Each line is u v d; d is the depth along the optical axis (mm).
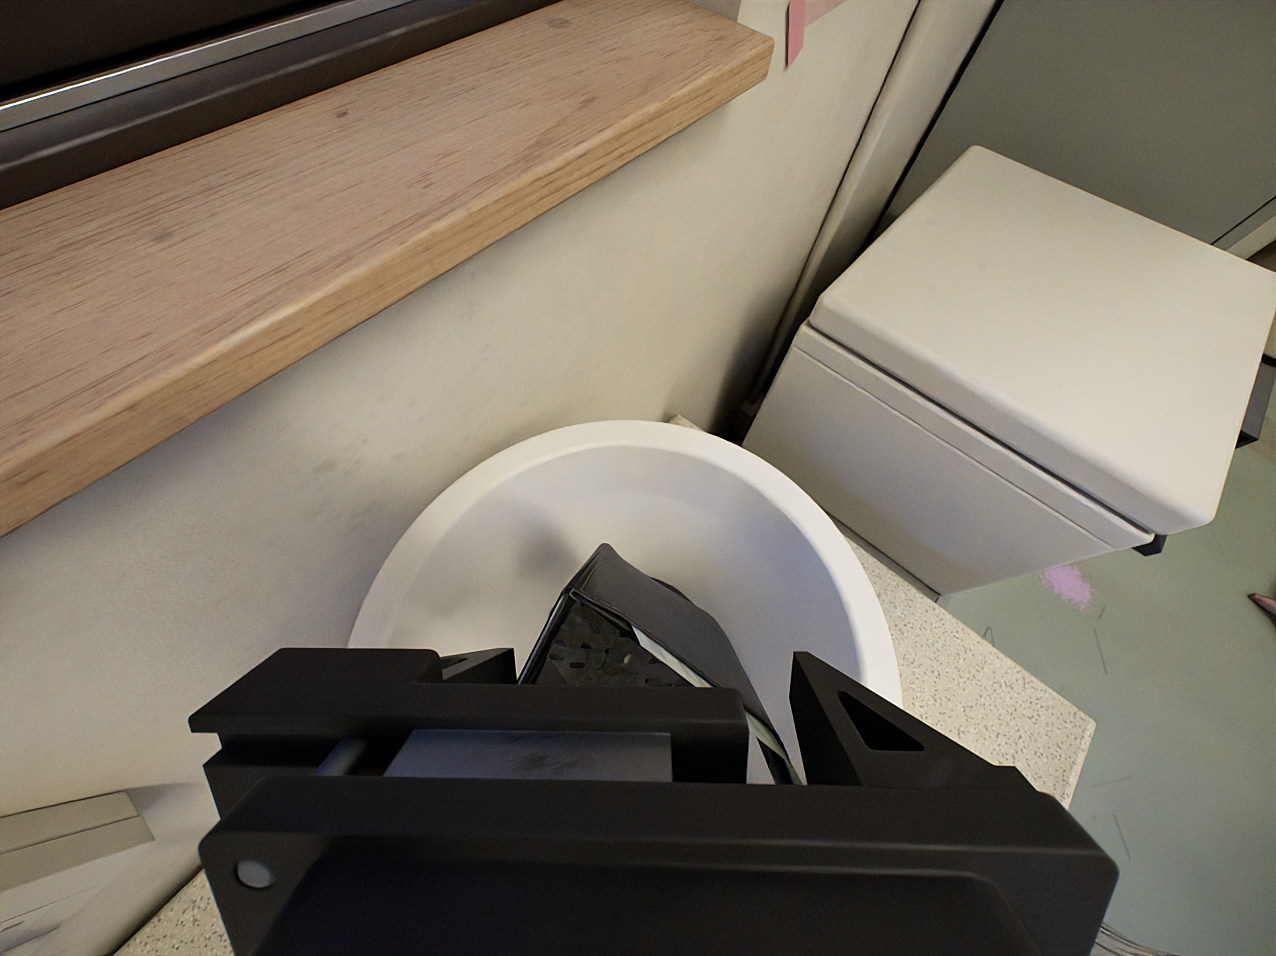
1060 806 53
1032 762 448
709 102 242
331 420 220
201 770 317
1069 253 520
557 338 319
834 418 582
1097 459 400
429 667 79
